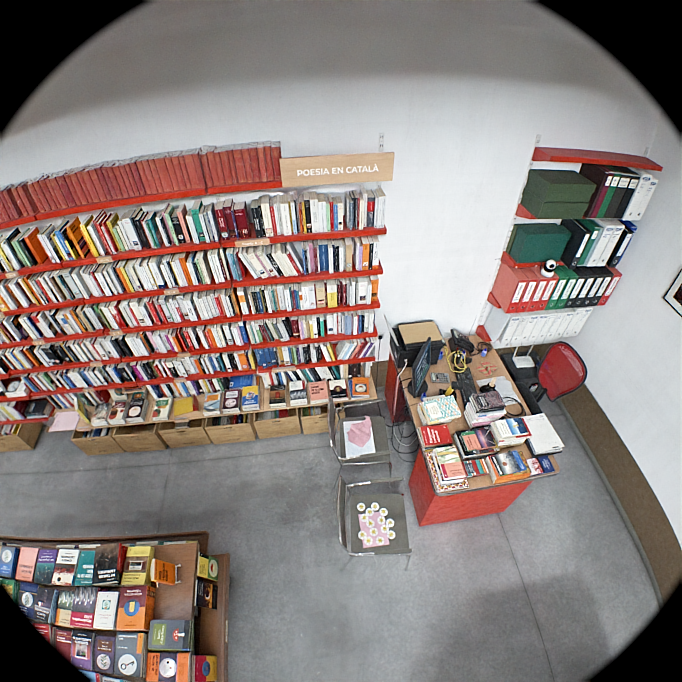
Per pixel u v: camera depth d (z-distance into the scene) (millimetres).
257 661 2218
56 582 1730
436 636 2311
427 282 2842
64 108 385
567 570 2555
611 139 2101
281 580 2594
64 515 2888
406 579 2587
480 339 3280
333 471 3205
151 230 2005
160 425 3189
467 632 2317
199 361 2853
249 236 2141
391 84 1799
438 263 2720
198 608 2345
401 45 397
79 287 2192
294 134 1937
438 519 2784
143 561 1837
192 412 3115
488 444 2438
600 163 2033
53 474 3157
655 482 2461
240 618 2408
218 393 3196
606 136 2086
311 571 2639
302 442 3412
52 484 3086
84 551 1869
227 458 3305
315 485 3118
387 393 3622
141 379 2913
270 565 2669
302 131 1930
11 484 3056
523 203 2351
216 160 1779
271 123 1877
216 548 2752
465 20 1579
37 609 1570
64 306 2256
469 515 2834
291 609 2455
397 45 397
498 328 3027
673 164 1980
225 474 3195
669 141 1947
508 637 2272
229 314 2538
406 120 1948
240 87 1721
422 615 2411
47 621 1535
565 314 2919
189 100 1726
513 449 2504
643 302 2483
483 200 2374
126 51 356
